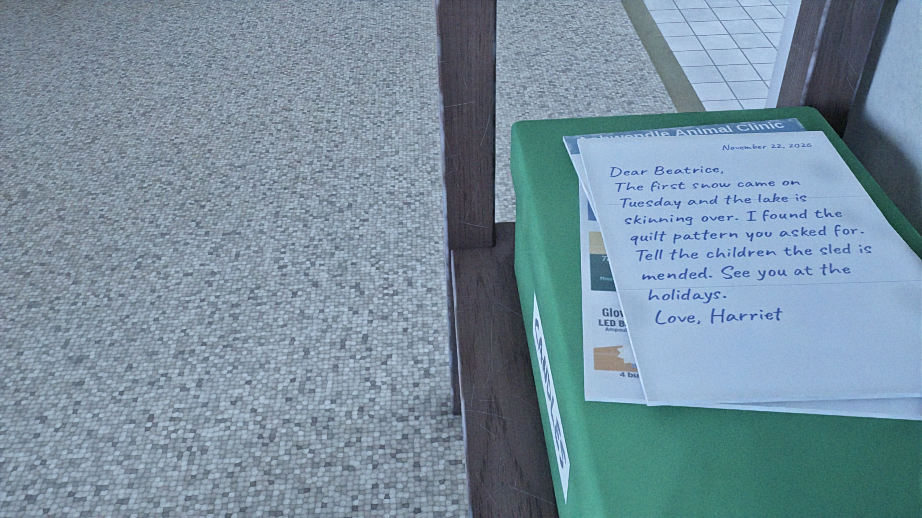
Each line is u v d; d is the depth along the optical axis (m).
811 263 0.394
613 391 0.340
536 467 0.455
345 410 0.723
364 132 1.092
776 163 0.462
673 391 0.333
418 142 1.070
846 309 0.369
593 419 0.332
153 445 0.697
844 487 0.306
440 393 0.736
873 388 0.333
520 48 1.282
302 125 1.108
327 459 0.683
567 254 0.414
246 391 0.742
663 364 0.344
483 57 0.516
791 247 0.403
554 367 0.386
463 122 0.543
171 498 0.656
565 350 0.363
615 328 0.369
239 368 0.764
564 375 0.358
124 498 0.657
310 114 1.131
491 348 0.526
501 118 1.115
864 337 0.355
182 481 0.668
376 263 0.880
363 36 1.325
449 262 0.613
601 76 1.205
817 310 0.368
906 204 0.518
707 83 1.183
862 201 0.432
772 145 0.476
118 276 0.870
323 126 1.106
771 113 0.520
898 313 0.366
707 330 0.360
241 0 1.448
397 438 0.698
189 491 0.661
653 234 0.413
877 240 0.407
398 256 0.888
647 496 0.304
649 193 0.441
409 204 0.963
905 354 0.347
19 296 0.847
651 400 0.329
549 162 0.480
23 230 0.935
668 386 0.335
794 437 0.324
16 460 0.688
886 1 0.530
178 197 0.981
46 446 0.698
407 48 1.288
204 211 0.958
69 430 0.711
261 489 0.661
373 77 1.214
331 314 0.819
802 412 0.333
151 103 1.162
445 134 0.547
